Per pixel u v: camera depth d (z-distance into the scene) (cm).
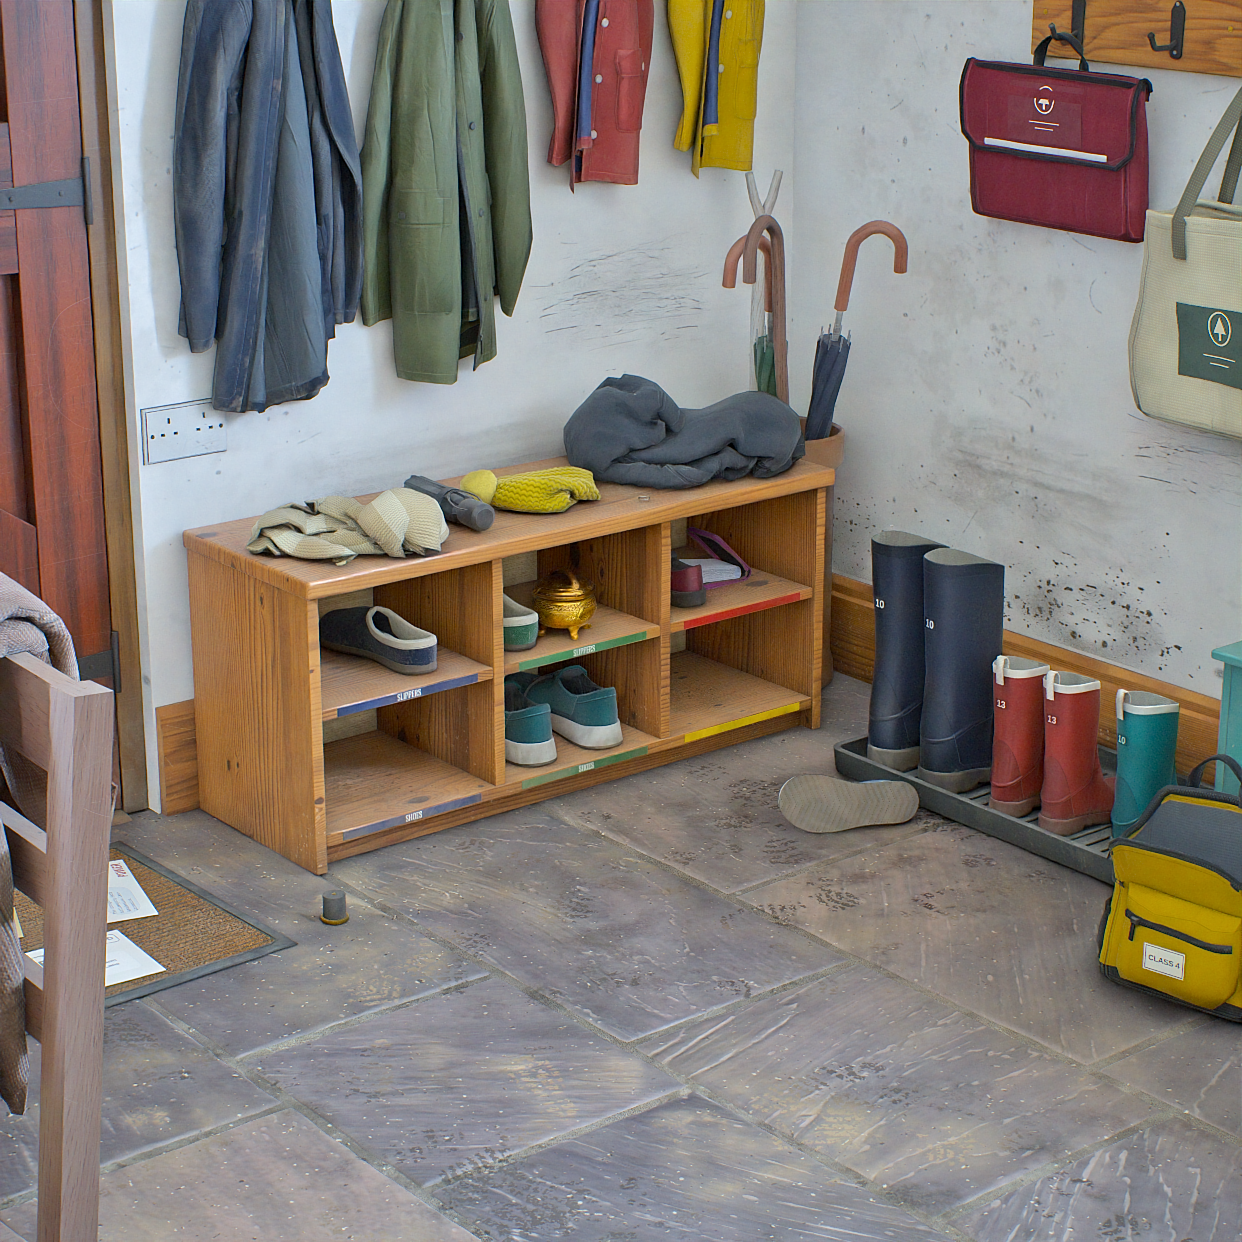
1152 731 398.6
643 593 438.9
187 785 427.5
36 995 206.4
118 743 424.0
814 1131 328.8
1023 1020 357.8
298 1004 362.2
